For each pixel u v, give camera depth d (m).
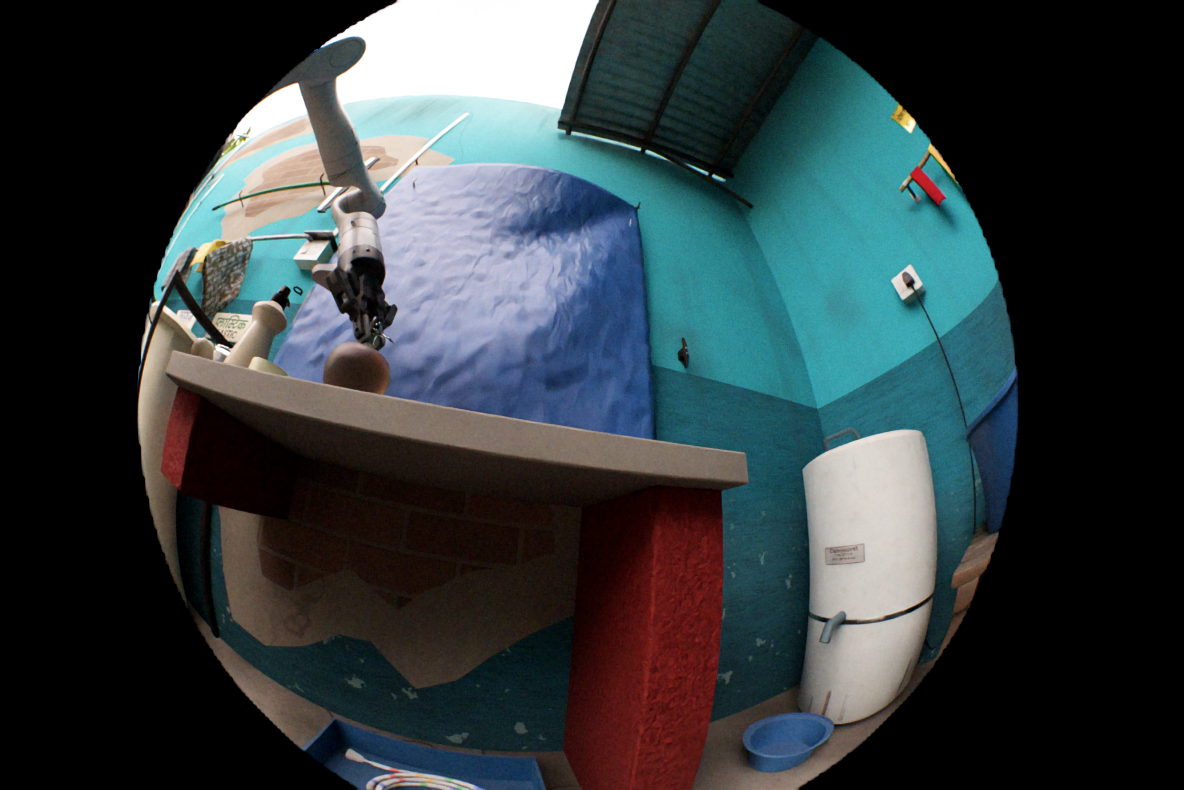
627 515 0.394
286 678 0.278
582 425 0.660
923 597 0.266
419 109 1.237
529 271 0.806
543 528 0.585
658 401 0.776
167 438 0.160
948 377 0.454
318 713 0.252
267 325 0.302
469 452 0.264
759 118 1.206
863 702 0.221
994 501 0.123
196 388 0.190
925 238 0.471
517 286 0.767
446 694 0.400
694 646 0.271
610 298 0.814
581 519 0.606
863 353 0.784
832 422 0.894
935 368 0.503
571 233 0.947
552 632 0.506
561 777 0.295
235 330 0.516
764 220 1.325
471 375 0.614
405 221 0.771
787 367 1.002
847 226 0.814
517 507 0.588
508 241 0.868
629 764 0.201
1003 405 0.115
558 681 0.464
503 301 0.732
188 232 0.495
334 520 0.473
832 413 0.899
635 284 0.883
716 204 1.437
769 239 1.293
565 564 0.567
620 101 1.210
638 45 0.869
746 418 0.840
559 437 0.289
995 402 0.138
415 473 0.424
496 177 0.902
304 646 0.342
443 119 1.200
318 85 0.164
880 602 0.327
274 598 0.358
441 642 0.445
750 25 0.558
